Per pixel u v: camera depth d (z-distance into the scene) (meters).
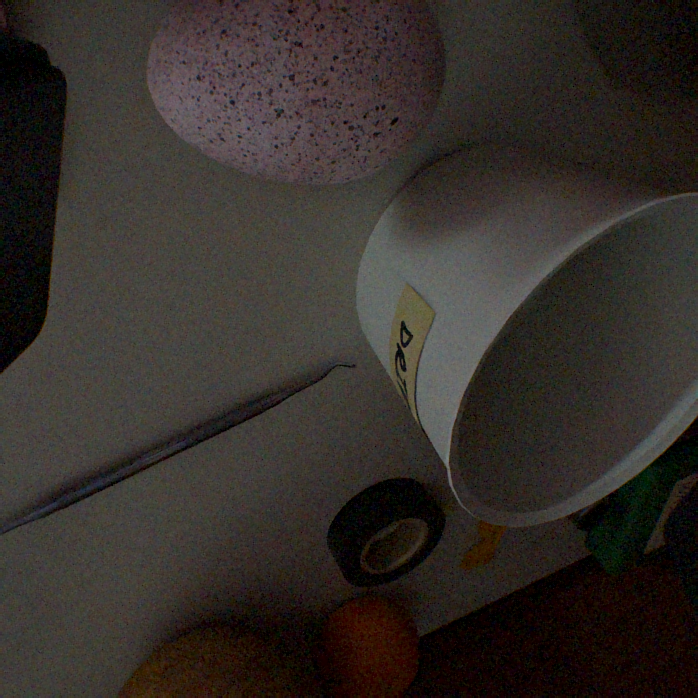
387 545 0.359
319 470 0.308
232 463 0.280
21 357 0.211
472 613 0.502
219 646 0.297
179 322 0.230
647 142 0.285
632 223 0.248
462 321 0.186
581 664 0.470
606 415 0.268
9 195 0.055
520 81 0.238
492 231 0.193
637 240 0.252
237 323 0.241
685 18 0.188
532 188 0.199
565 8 0.230
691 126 0.292
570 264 0.290
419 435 0.327
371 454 0.319
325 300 0.254
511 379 0.293
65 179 0.187
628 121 0.273
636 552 0.461
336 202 0.232
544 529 0.448
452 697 0.451
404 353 0.214
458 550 0.410
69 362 0.219
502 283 0.179
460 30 0.217
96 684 0.321
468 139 0.242
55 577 0.270
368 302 0.241
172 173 0.200
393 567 0.349
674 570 0.533
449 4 0.210
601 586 0.521
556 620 0.498
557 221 0.181
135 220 0.203
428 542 0.351
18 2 0.160
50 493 0.246
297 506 0.315
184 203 0.207
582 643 0.483
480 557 0.413
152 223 0.206
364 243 0.247
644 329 0.264
